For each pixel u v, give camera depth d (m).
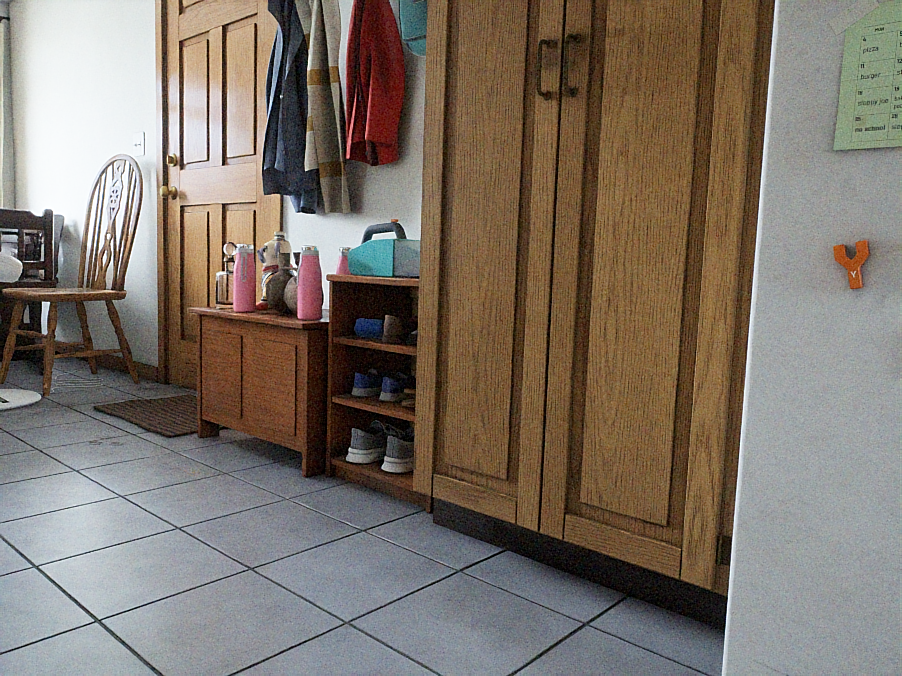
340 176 2.481
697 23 1.173
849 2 0.769
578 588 1.447
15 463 2.146
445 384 1.607
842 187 0.783
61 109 4.172
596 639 1.252
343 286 2.081
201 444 2.429
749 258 1.156
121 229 3.455
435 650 1.199
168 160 3.306
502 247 1.468
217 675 1.107
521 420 1.457
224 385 2.373
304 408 2.085
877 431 0.774
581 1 1.311
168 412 2.864
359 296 2.130
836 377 0.798
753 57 1.122
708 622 1.314
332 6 2.303
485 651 1.201
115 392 3.256
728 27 1.138
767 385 0.848
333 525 1.739
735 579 0.887
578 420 1.378
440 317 1.605
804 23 0.800
